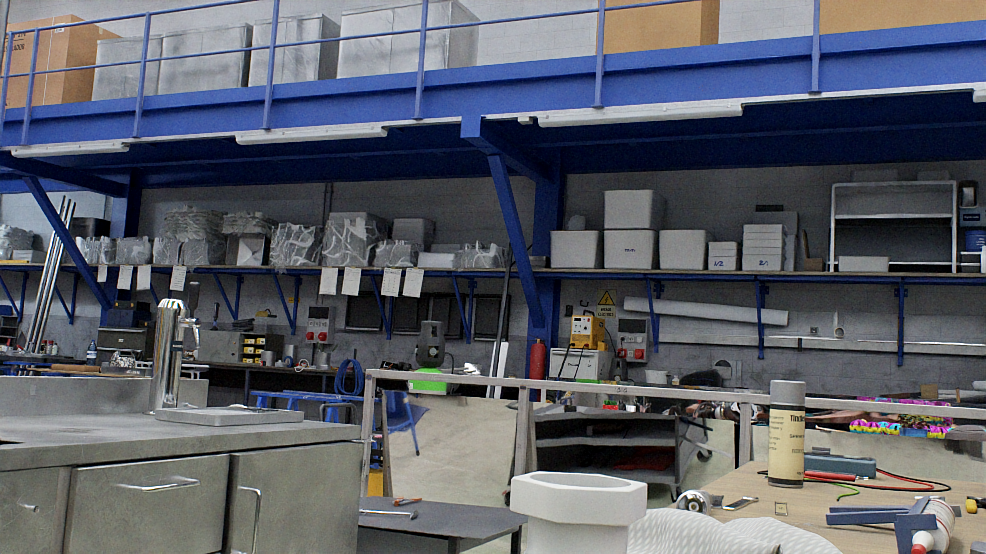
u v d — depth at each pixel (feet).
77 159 35.391
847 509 4.159
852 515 3.967
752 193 28.164
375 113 26.381
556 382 13.277
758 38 28.687
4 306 40.580
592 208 30.258
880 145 26.520
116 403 8.209
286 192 35.540
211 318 36.291
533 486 1.336
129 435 6.240
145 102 29.886
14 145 32.584
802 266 27.289
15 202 41.838
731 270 26.206
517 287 31.015
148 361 35.352
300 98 27.504
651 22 24.147
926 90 20.148
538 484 1.328
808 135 27.390
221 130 28.695
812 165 27.436
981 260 23.589
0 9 7.838
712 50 22.271
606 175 30.200
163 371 8.276
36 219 41.127
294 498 7.403
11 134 32.723
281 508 7.243
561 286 30.365
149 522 6.016
